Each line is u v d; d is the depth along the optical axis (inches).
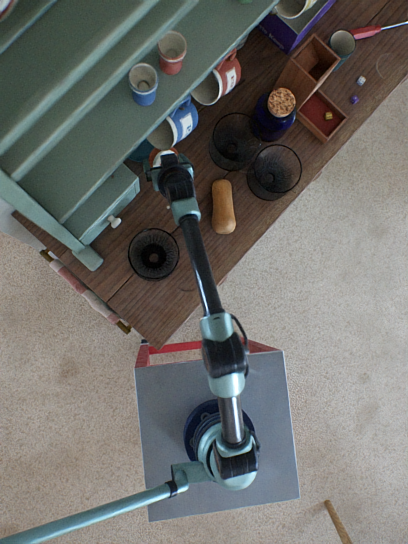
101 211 40.10
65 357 77.11
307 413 80.61
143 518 76.66
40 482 75.40
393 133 85.72
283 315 81.34
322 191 83.58
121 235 44.89
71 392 76.83
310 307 81.93
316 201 83.34
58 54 21.22
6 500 74.69
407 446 82.03
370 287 83.29
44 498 75.30
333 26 48.58
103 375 77.54
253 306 80.90
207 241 45.70
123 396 77.64
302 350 81.26
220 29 33.66
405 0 49.62
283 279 81.77
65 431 76.32
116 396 77.53
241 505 46.54
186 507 45.98
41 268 77.68
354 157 84.63
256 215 46.38
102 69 21.38
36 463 75.53
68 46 21.29
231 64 37.94
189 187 33.16
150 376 46.48
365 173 84.64
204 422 43.42
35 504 75.10
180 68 32.97
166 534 76.86
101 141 32.24
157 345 44.53
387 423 81.94
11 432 75.46
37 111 18.37
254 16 33.99
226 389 29.68
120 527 76.20
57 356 76.99
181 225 32.56
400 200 84.98
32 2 21.26
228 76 37.62
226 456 33.45
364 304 82.97
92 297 49.19
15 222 46.75
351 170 84.41
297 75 41.82
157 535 76.71
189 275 45.30
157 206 45.43
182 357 79.07
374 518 80.58
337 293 82.60
